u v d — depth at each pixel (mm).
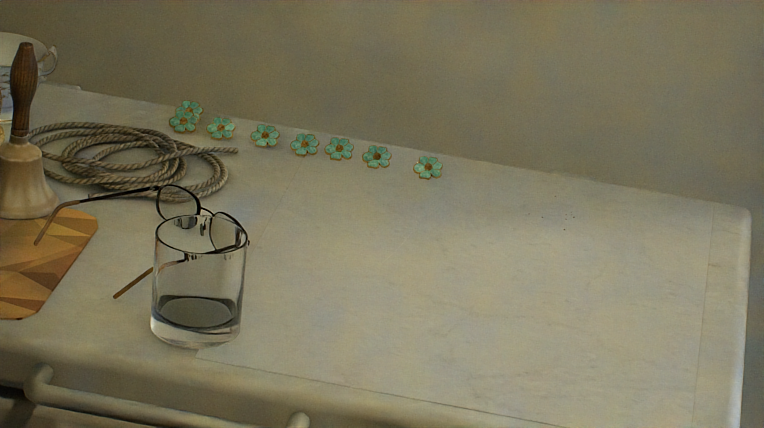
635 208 2294
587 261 2166
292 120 2502
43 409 1926
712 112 2415
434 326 2005
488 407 1884
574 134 2452
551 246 2187
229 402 1885
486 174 2328
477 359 1959
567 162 2466
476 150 2479
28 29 2514
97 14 2493
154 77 2511
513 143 2468
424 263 2120
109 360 1893
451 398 1890
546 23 2408
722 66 2393
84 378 1900
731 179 2441
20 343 1901
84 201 2089
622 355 1997
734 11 2368
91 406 1857
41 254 2041
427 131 2480
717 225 2281
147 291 2004
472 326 2014
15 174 2098
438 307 2040
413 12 2429
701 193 2454
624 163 2455
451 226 2202
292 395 1876
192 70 2499
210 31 2478
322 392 1878
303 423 1864
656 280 2145
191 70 2500
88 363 1895
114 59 2510
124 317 1955
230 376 1885
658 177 2455
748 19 2369
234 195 2210
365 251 2128
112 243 2083
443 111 2468
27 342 1901
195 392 1887
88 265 2037
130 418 1855
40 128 2290
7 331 1909
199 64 2495
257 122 2385
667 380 1964
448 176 2312
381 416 1867
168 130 2337
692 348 2025
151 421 1852
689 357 2009
